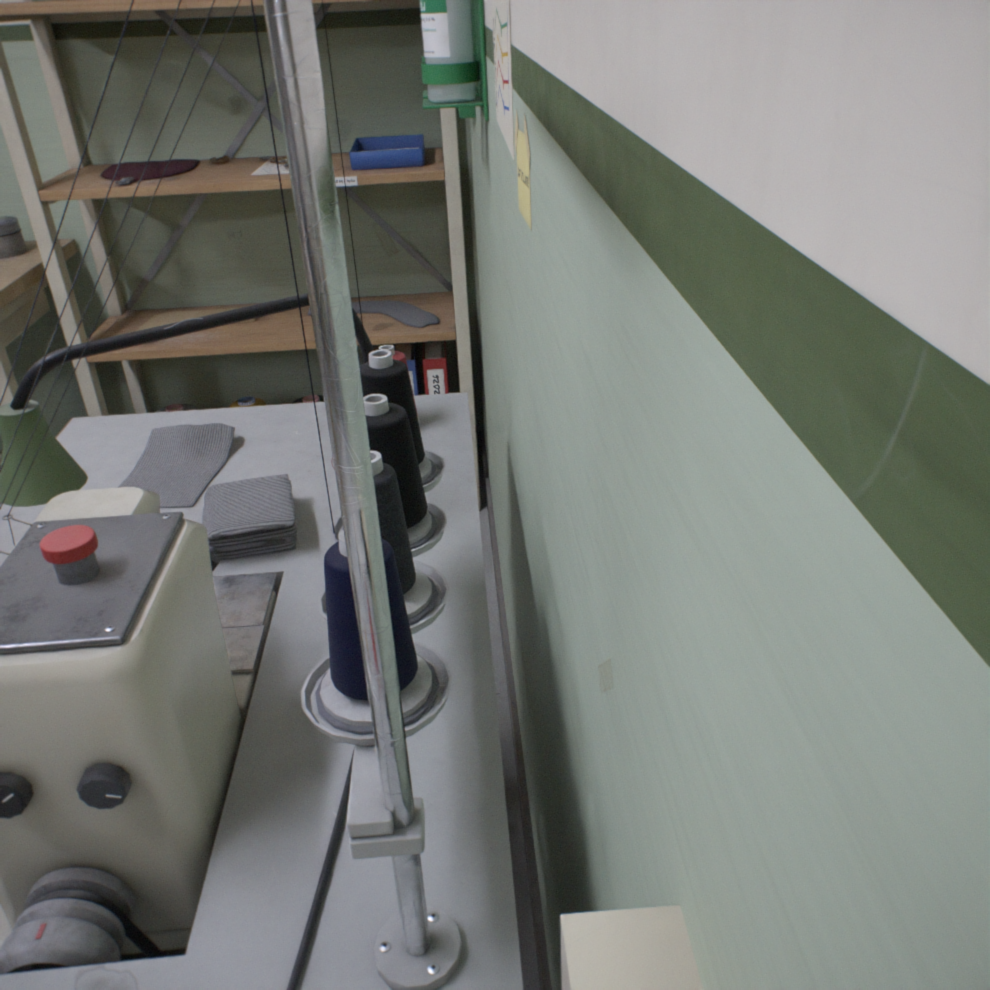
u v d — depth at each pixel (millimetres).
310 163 322
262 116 2321
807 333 177
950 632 132
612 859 518
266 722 725
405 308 2403
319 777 671
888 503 148
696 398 262
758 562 217
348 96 2311
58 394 2641
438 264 2528
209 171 2189
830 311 166
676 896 344
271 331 2318
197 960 550
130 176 2118
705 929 301
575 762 688
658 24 280
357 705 534
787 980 220
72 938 566
